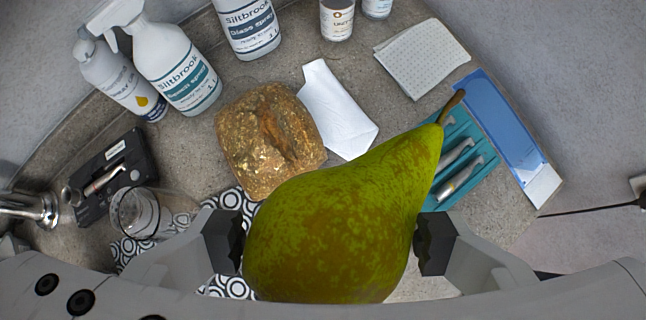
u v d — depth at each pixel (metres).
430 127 0.118
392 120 0.476
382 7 0.485
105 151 0.440
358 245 0.078
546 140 0.452
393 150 0.107
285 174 0.390
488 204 0.439
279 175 0.385
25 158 0.373
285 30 0.522
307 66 0.494
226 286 0.410
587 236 0.436
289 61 0.505
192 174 0.458
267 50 0.498
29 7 0.206
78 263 0.417
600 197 0.370
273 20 0.445
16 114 0.298
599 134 0.325
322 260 0.076
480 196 0.443
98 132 0.475
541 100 0.417
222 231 0.086
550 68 0.362
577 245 0.476
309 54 0.508
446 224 0.089
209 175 0.457
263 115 0.389
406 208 0.095
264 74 0.500
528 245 0.675
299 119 0.398
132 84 0.372
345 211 0.082
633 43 0.201
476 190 0.445
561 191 0.470
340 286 0.076
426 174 0.106
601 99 0.294
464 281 0.081
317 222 0.080
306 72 0.494
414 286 0.411
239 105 0.398
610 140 0.307
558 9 0.287
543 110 0.424
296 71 0.500
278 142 0.385
